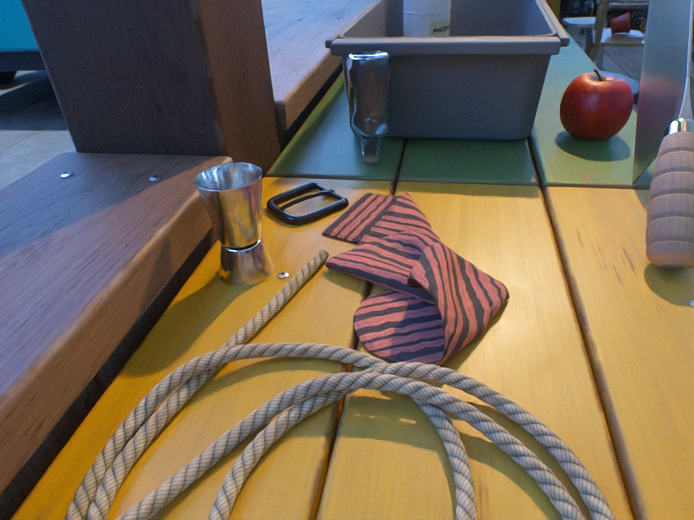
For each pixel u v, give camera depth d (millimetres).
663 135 381
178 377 259
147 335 310
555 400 253
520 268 346
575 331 293
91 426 254
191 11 354
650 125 416
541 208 413
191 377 267
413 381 246
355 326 303
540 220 398
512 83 492
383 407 255
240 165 338
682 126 343
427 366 254
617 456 232
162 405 253
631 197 421
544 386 261
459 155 511
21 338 236
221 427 250
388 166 497
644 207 406
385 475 224
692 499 208
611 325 295
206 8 366
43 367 224
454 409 237
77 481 229
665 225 321
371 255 351
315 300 329
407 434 241
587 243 368
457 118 526
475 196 436
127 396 269
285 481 224
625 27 2648
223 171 339
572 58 805
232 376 277
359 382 248
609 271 338
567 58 807
